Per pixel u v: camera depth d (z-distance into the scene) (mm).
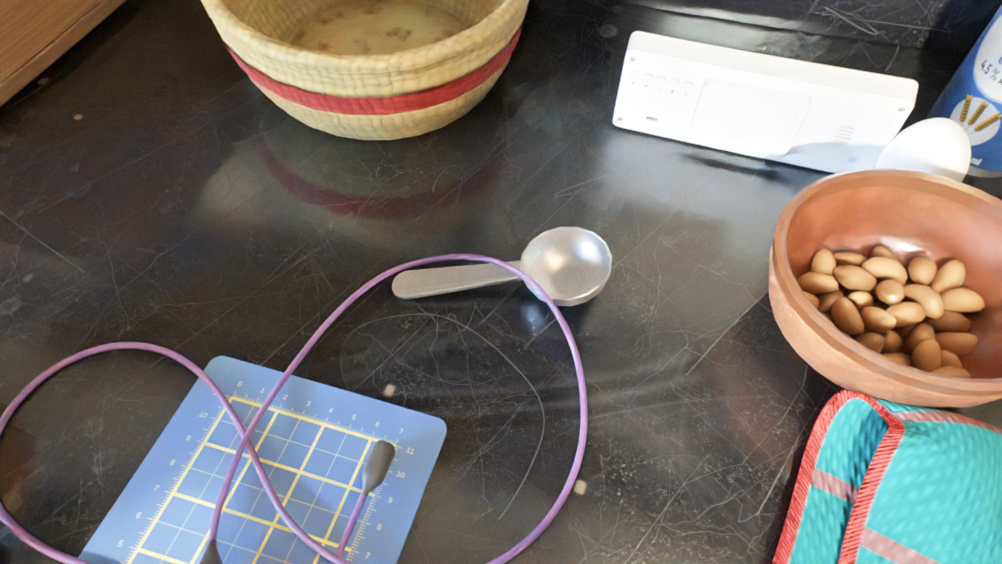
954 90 454
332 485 346
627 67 462
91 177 469
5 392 379
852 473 343
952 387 313
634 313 409
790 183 469
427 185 468
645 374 385
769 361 391
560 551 331
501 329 402
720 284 421
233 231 443
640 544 334
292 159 481
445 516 340
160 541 332
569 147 490
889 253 399
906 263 407
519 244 439
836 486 341
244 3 515
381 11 563
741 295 417
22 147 484
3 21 483
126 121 500
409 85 434
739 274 426
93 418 370
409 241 440
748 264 430
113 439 364
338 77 423
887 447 323
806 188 380
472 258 418
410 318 406
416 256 433
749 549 333
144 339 398
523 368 387
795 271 401
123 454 359
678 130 485
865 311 371
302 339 398
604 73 536
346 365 388
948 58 542
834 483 342
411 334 400
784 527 330
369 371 386
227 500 342
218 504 336
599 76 534
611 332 401
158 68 534
